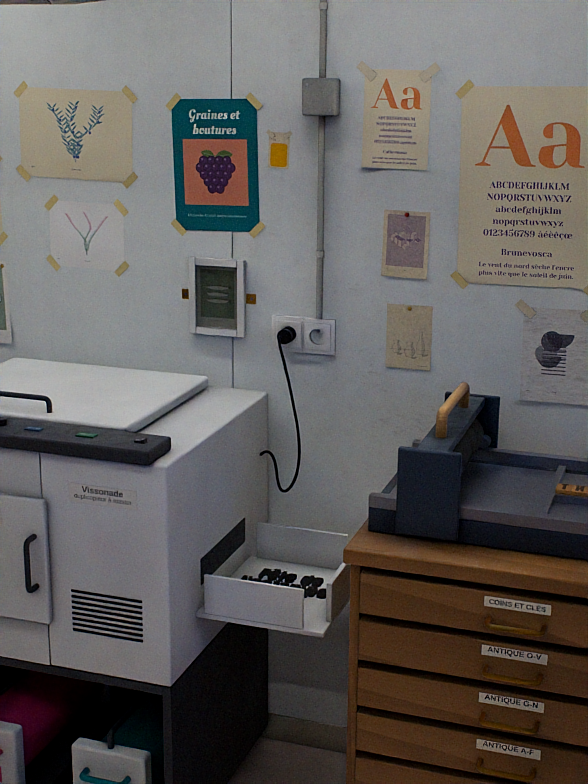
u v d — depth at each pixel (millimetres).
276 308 2863
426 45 2597
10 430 2487
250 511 2860
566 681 2219
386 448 2863
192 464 2499
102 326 3026
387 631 2311
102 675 2555
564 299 2640
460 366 2754
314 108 2673
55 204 2981
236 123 2777
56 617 2553
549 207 2599
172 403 2720
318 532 2800
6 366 2977
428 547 2305
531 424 2735
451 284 2712
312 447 2925
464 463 2413
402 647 2310
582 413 2691
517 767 2296
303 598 2501
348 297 2798
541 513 2277
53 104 2914
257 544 2860
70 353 3076
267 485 2957
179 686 2549
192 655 2601
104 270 2985
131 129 2865
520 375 2714
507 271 2663
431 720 2354
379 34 2623
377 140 2681
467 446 2461
